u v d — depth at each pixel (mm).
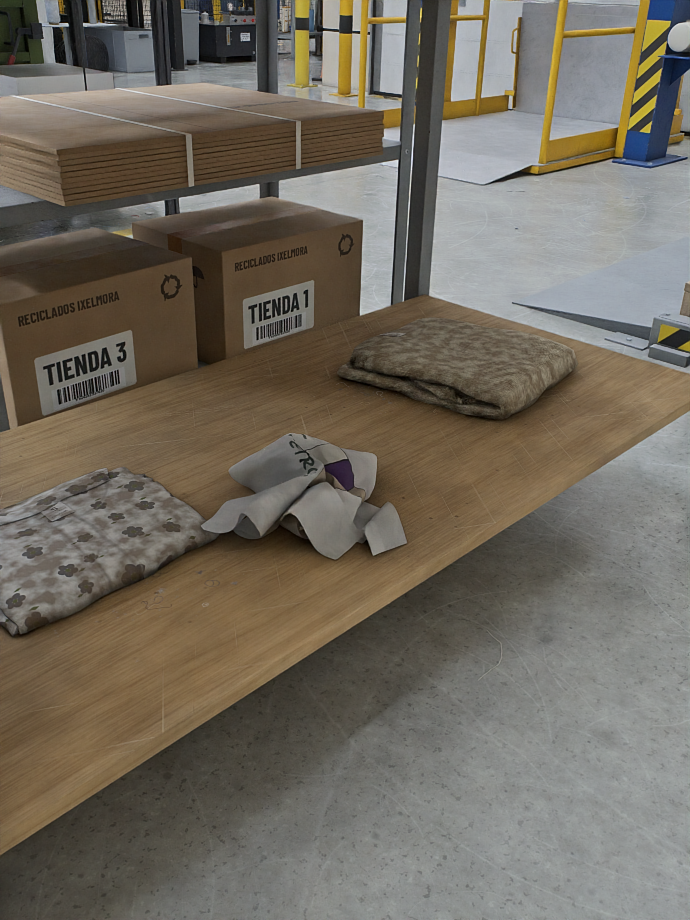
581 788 1084
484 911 940
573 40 5528
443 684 1234
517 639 1321
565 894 960
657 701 1217
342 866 982
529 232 3411
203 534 1080
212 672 892
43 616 944
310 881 965
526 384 1423
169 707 849
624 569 1485
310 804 1052
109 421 1376
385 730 1157
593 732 1164
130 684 875
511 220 3571
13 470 1236
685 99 5419
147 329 1681
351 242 1989
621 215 3681
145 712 842
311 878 968
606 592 1428
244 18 8894
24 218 1354
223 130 1490
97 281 1563
